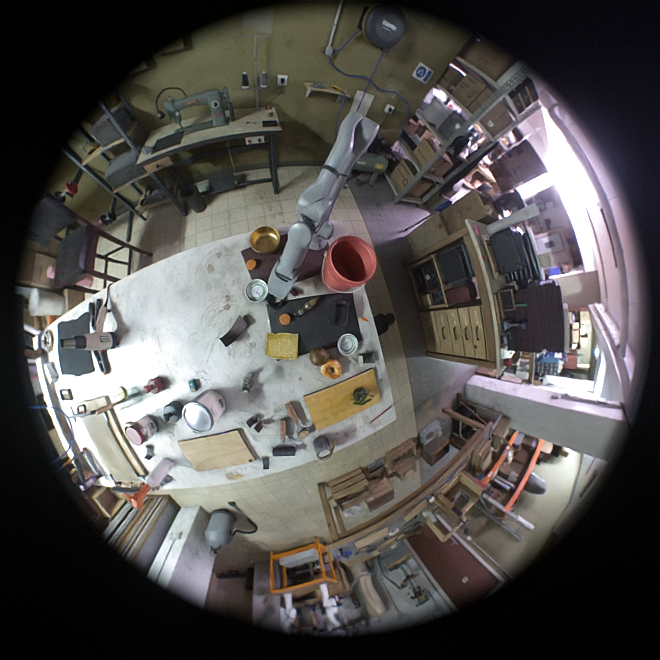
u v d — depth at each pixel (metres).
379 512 1.535
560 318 0.518
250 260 0.542
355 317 0.665
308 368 0.596
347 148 0.206
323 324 0.623
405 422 1.707
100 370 0.279
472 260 0.992
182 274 0.467
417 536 1.201
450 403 1.997
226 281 0.523
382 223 1.778
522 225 4.350
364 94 0.651
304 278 0.612
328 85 0.570
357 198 1.703
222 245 0.521
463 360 1.295
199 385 0.465
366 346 0.673
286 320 0.570
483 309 1.012
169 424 0.398
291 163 1.429
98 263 0.711
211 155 0.875
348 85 0.598
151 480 0.228
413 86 0.559
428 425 1.817
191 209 1.125
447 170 1.280
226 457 0.448
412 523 0.785
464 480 0.879
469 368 2.186
